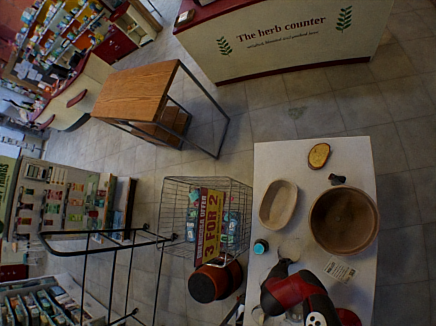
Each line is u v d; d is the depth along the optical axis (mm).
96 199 2015
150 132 1834
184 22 1325
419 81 1147
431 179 999
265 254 817
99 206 1944
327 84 1565
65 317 1793
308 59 1540
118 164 2755
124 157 2718
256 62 1690
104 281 2348
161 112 1831
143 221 2224
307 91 1647
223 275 1356
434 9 1106
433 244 898
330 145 795
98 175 2171
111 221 2170
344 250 596
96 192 2076
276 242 809
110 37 3096
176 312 1716
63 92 2574
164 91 1106
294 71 1757
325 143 791
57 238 1633
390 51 1310
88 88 2567
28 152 4984
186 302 1697
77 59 2359
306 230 761
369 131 1310
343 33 1176
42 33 2769
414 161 1090
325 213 731
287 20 1179
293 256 757
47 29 2921
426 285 850
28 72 3738
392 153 1188
